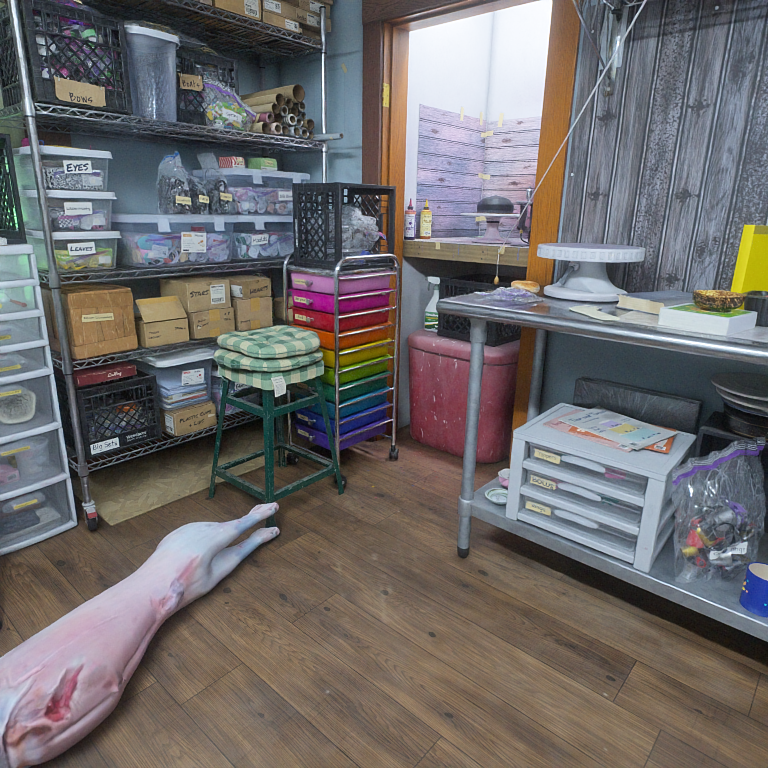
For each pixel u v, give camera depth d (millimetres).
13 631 1547
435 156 2792
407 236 2688
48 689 1150
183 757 1203
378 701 1350
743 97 1574
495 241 2511
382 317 2418
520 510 1743
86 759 1195
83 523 2076
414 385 2782
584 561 1604
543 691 1387
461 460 2665
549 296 1791
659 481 1425
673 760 1218
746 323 1300
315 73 2632
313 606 1668
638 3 1685
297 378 2053
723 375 1590
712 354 1215
